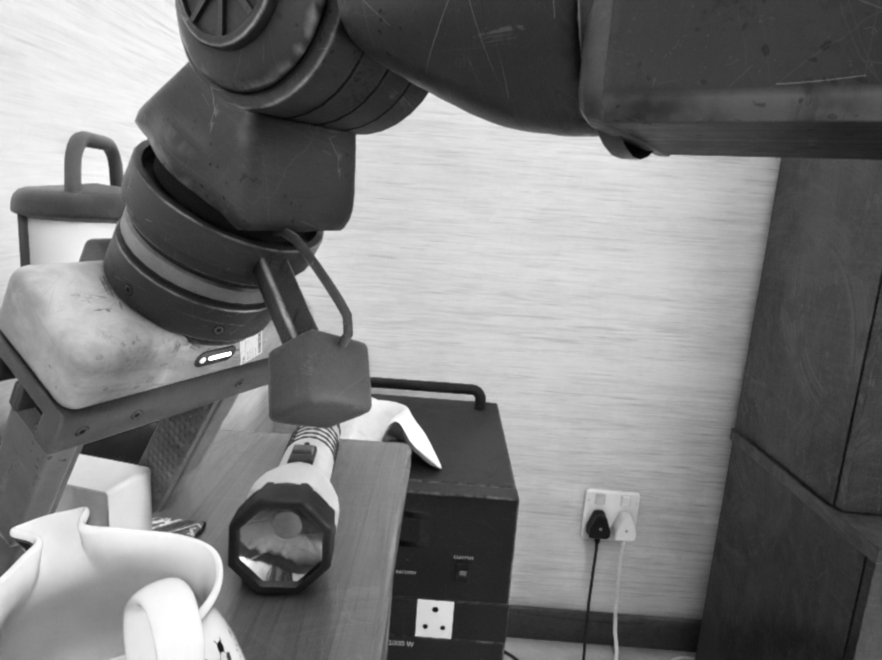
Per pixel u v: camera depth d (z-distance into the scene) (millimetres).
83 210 376
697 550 1406
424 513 865
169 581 156
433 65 147
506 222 1276
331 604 319
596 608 1442
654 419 1349
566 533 1408
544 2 125
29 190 380
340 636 296
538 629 1442
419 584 887
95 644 236
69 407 201
